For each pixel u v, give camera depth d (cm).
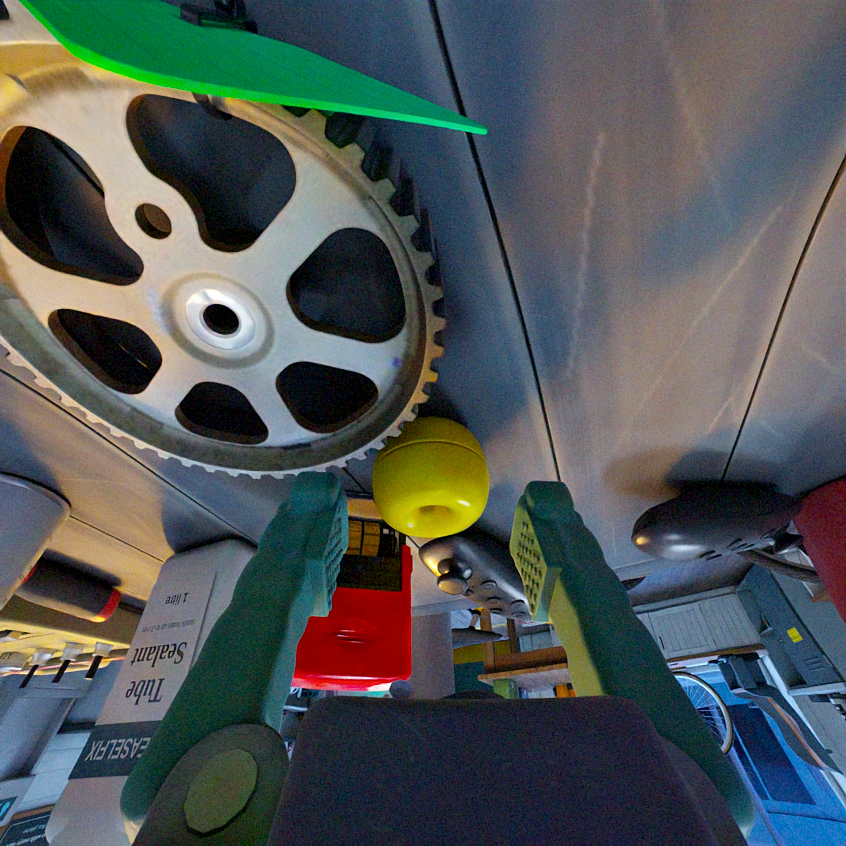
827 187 10.4
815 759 267.7
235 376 12.3
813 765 268.4
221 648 7.2
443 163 10.0
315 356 11.9
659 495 23.4
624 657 7.5
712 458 20.7
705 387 16.5
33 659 38.7
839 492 22.6
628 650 7.6
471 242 11.7
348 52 8.1
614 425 18.3
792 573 126.2
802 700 292.5
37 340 10.6
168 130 9.0
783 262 12.1
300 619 9.4
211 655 7.1
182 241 9.0
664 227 11.3
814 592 233.8
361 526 21.1
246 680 6.6
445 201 10.8
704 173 10.1
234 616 8.0
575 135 9.5
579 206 10.9
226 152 9.5
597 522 25.6
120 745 18.1
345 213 8.8
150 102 8.6
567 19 7.8
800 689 252.4
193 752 5.2
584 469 20.9
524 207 10.9
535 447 19.3
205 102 6.4
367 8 7.6
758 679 291.2
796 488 23.9
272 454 15.1
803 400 17.3
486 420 17.7
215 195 10.2
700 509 19.9
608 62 8.3
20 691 201.7
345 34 7.9
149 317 10.5
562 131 9.4
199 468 19.8
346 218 8.9
